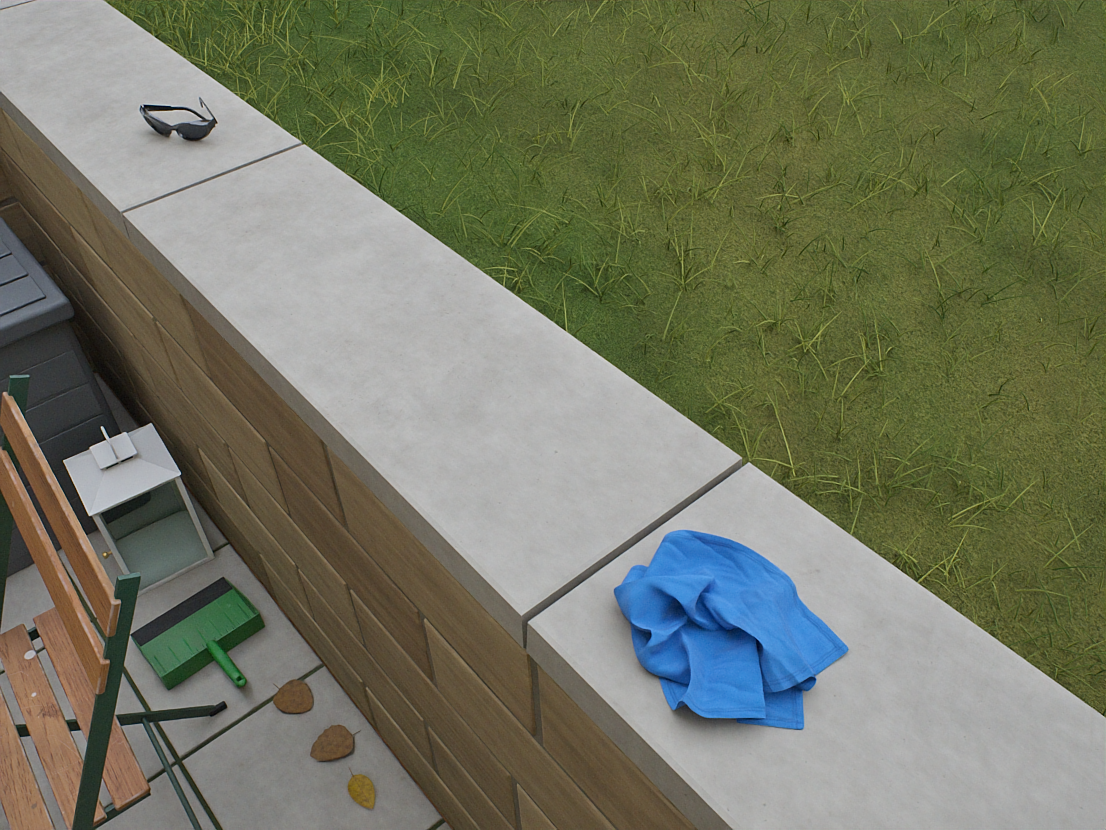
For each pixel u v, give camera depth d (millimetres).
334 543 1317
